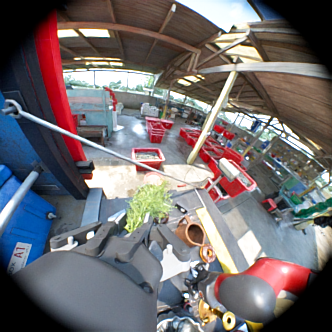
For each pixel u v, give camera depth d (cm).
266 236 114.0
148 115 501.4
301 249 88.2
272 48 63.4
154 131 247.1
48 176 32.4
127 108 610.8
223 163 96.6
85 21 67.3
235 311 7.4
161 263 5.2
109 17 69.6
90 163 46.5
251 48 93.7
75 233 6.5
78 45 133.3
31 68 10.1
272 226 132.1
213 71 132.5
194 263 36.4
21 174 25.3
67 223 35.4
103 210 47.7
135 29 92.6
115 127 299.2
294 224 139.7
